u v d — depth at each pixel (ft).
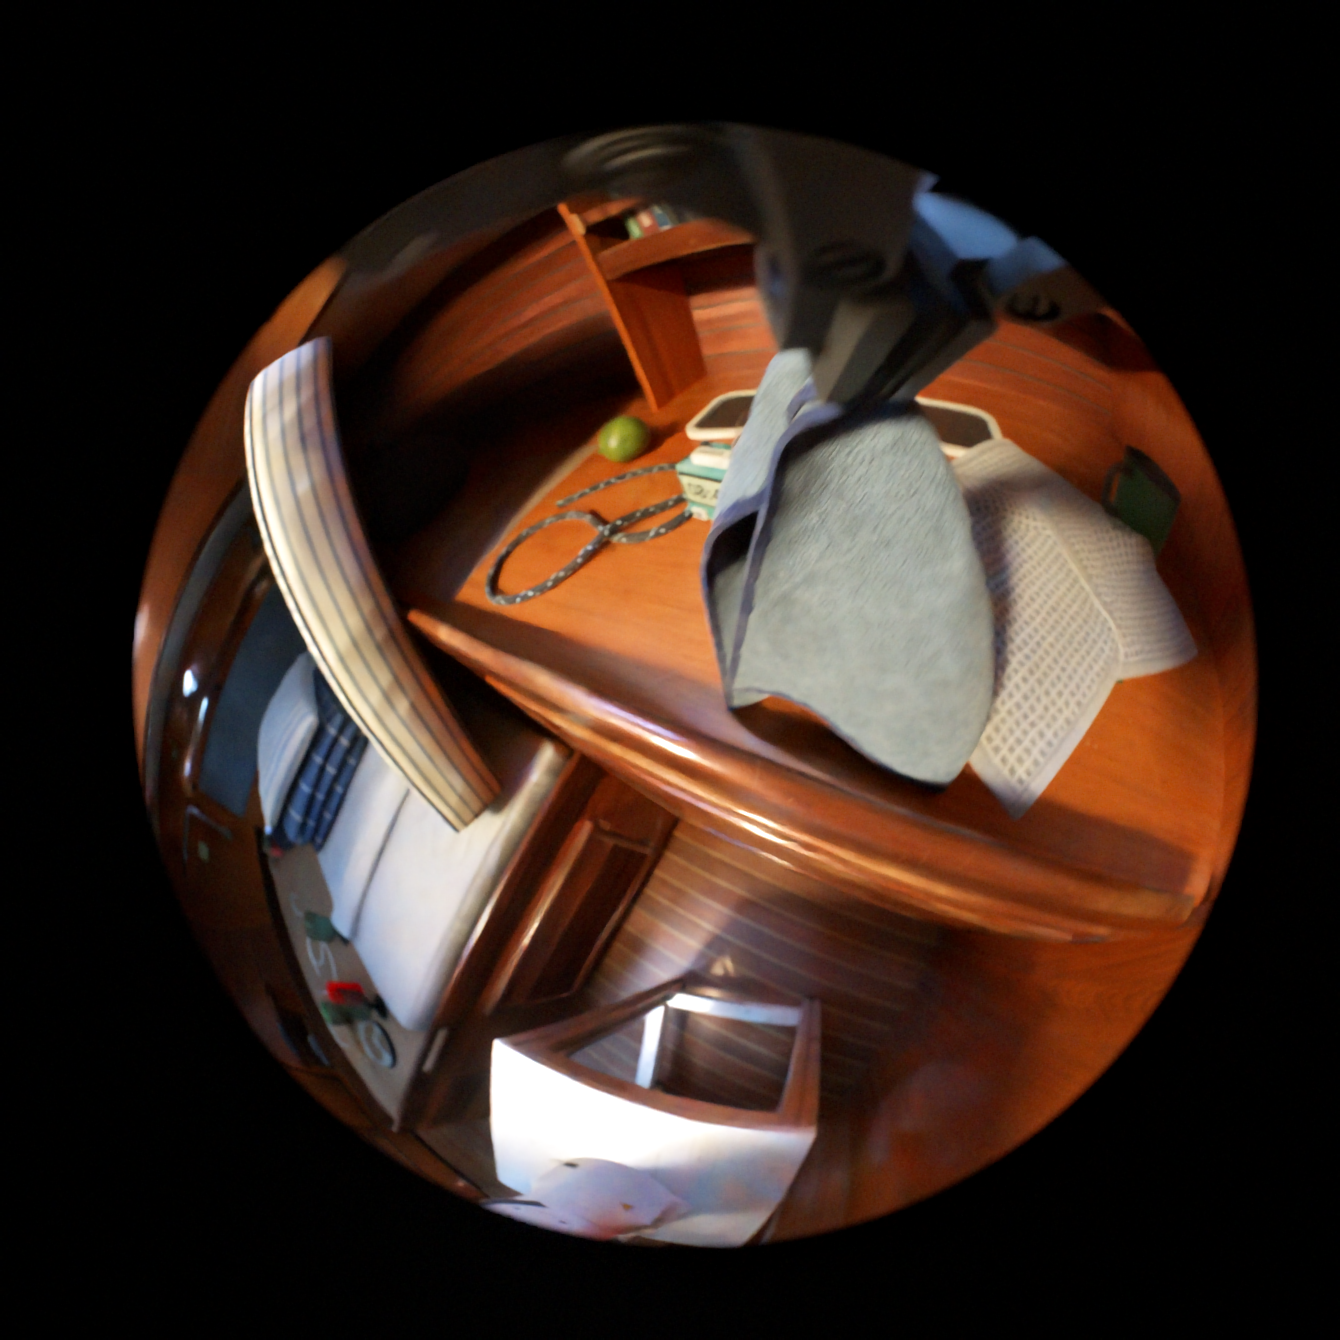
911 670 0.415
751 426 0.267
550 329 1.917
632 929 3.104
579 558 1.127
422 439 1.762
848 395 0.179
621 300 1.243
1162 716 0.406
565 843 2.215
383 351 2.050
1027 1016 0.716
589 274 1.498
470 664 1.152
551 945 2.264
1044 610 0.631
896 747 0.525
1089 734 0.494
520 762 2.017
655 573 1.044
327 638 0.909
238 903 2.432
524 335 1.971
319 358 0.430
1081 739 0.499
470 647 0.930
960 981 1.556
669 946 2.946
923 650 0.386
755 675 0.580
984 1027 0.965
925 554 0.305
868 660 0.447
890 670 0.434
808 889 2.902
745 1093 2.012
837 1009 2.282
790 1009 2.116
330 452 0.687
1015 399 1.150
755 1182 0.453
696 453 0.900
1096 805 0.429
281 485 0.568
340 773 2.372
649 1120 0.723
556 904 2.211
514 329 1.924
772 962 2.659
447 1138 1.502
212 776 2.412
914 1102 0.921
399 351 2.074
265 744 1.937
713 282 1.429
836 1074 1.924
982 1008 1.113
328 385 0.545
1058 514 0.669
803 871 2.427
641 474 1.367
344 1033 1.466
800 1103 0.837
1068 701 0.534
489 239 1.067
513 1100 0.796
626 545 1.156
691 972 2.776
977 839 0.412
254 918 2.767
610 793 2.493
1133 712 0.457
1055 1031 0.465
